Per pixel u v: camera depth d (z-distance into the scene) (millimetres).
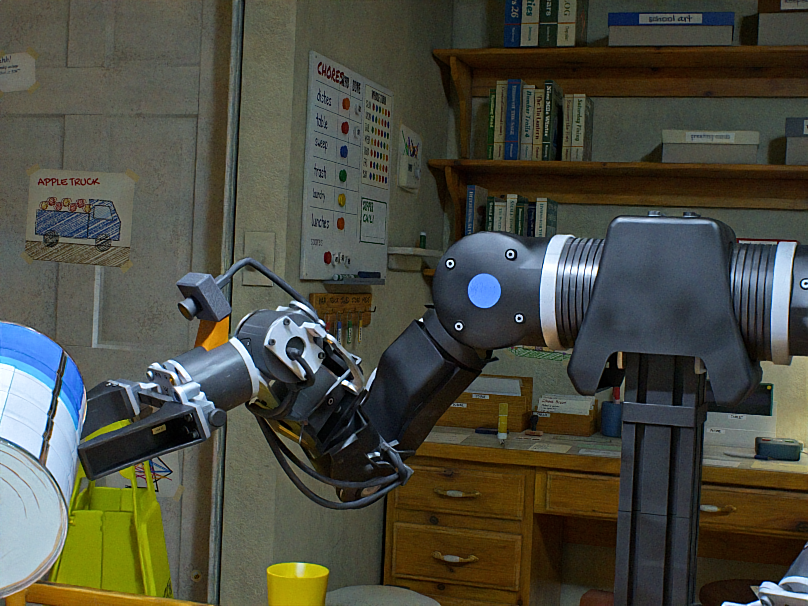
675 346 997
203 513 2750
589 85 3633
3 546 782
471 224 3551
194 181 2761
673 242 997
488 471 3211
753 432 3398
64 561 1835
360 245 3017
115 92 2815
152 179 2792
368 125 3030
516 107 3491
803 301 966
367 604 2690
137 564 1844
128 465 858
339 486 1081
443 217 3781
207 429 868
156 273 2790
